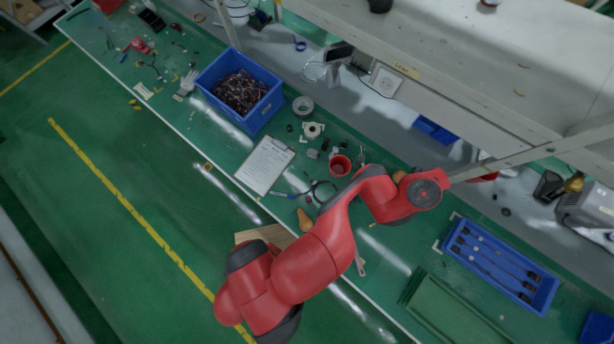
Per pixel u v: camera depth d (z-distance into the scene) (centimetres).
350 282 82.9
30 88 229.0
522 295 76.2
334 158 90.0
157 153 195.4
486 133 53.2
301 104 106.5
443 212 88.2
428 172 51.9
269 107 99.8
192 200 180.0
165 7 135.7
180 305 157.1
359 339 143.6
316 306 151.0
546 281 76.7
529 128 45.6
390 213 46.2
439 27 52.8
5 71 238.8
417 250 84.7
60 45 245.1
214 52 121.9
